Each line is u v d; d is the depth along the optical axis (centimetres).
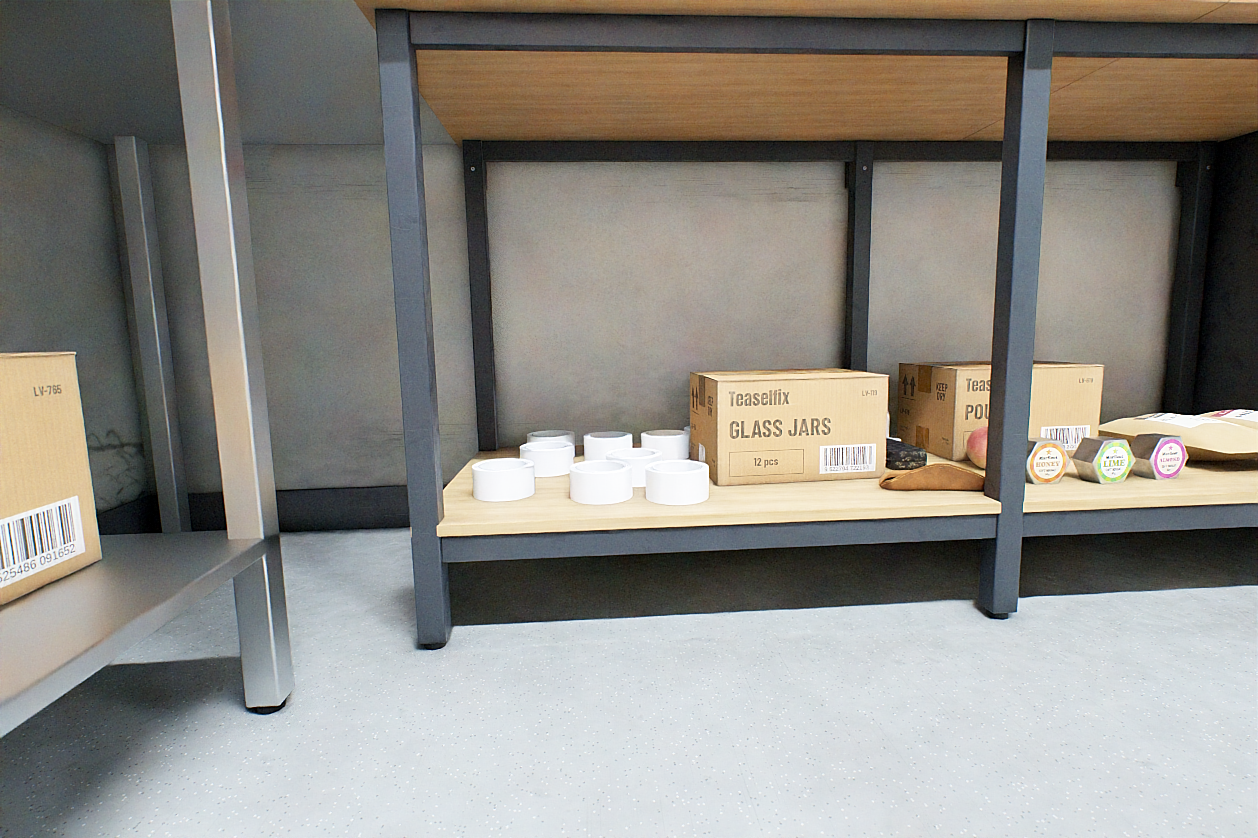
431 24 80.0
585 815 59.2
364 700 78.6
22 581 57.4
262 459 73.2
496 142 134.3
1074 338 155.6
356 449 146.3
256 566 73.2
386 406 145.5
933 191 148.3
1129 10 83.3
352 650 91.1
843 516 92.1
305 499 146.2
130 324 139.2
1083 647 88.0
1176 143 145.1
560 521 89.1
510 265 143.5
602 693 79.1
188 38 65.6
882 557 123.5
